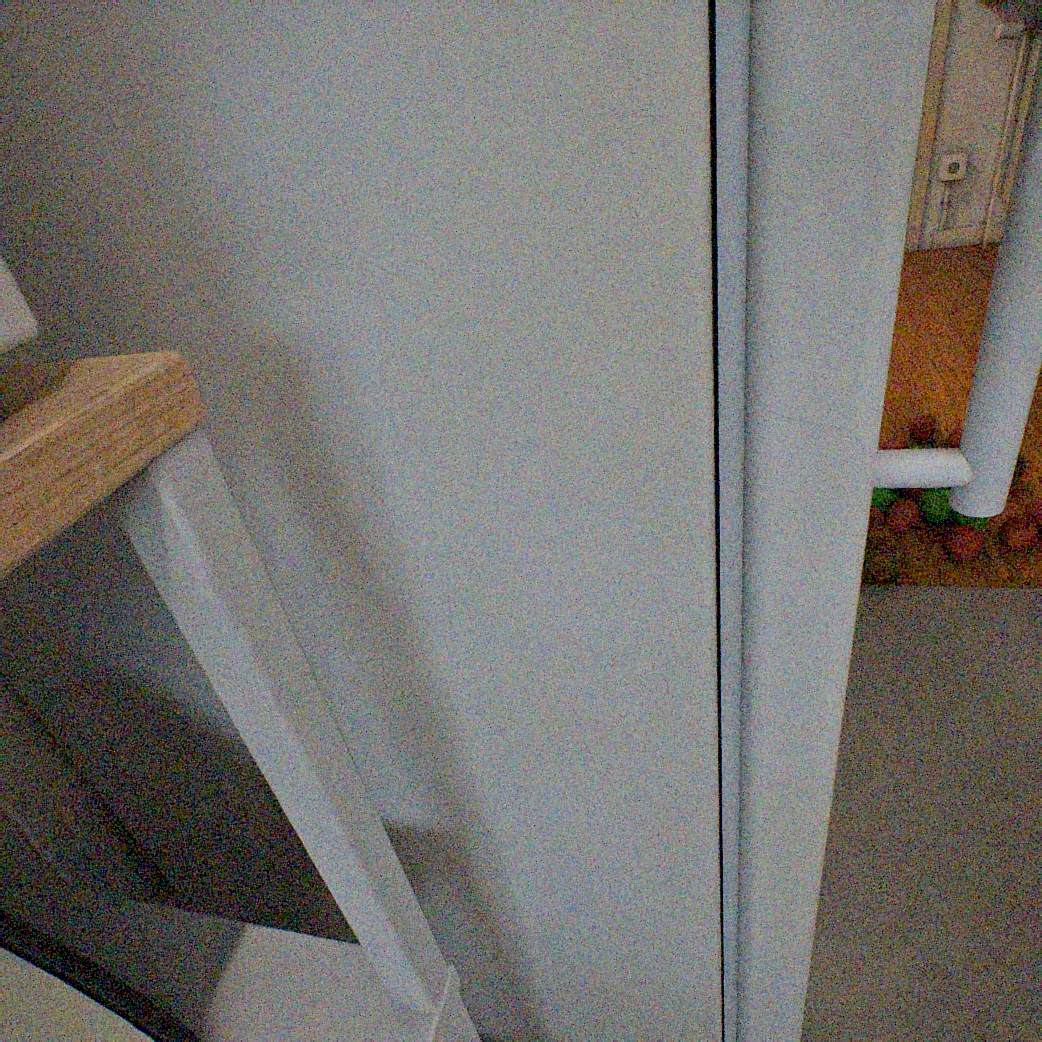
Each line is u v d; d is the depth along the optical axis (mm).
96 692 532
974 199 2734
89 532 425
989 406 292
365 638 419
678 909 507
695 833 450
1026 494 1480
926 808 965
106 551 432
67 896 479
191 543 209
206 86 260
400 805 519
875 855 925
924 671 1153
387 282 287
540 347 287
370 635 416
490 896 565
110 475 178
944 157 2652
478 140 248
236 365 329
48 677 537
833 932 858
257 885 665
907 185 228
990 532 1402
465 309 285
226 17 245
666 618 353
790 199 235
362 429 332
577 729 420
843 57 211
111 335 336
